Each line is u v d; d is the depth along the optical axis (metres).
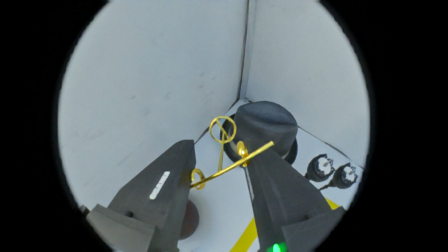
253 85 0.461
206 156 0.345
